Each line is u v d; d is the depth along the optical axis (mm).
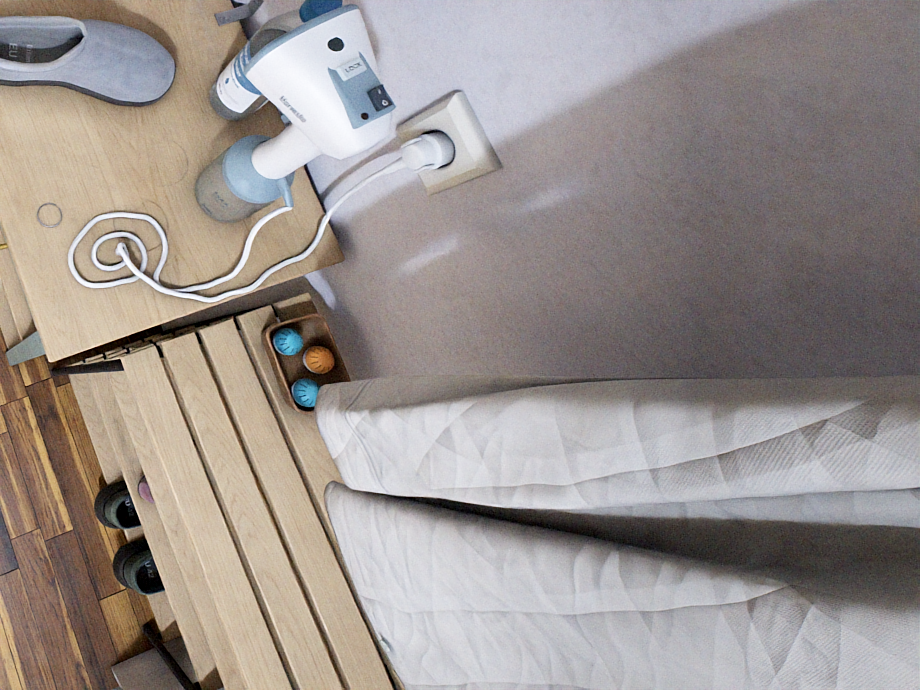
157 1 877
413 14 646
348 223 830
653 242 515
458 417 437
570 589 398
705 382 318
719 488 303
